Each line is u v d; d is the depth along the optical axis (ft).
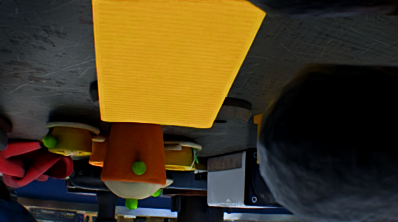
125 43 0.751
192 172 3.425
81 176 3.112
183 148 2.177
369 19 0.862
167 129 2.019
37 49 1.107
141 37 0.737
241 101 1.480
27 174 2.617
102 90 0.910
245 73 1.232
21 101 1.638
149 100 0.949
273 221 9.409
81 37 1.026
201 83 0.877
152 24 0.700
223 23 0.697
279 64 1.150
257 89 1.371
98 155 2.114
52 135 1.841
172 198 4.007
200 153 2.663
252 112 1.652
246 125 1.869
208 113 1.006
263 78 1.266
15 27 0.972
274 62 1.138
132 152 1.773
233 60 0.796
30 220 1.764
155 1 0.647
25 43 1.067
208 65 0.817
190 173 3.535
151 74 0.849
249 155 2.391
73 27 0.971
